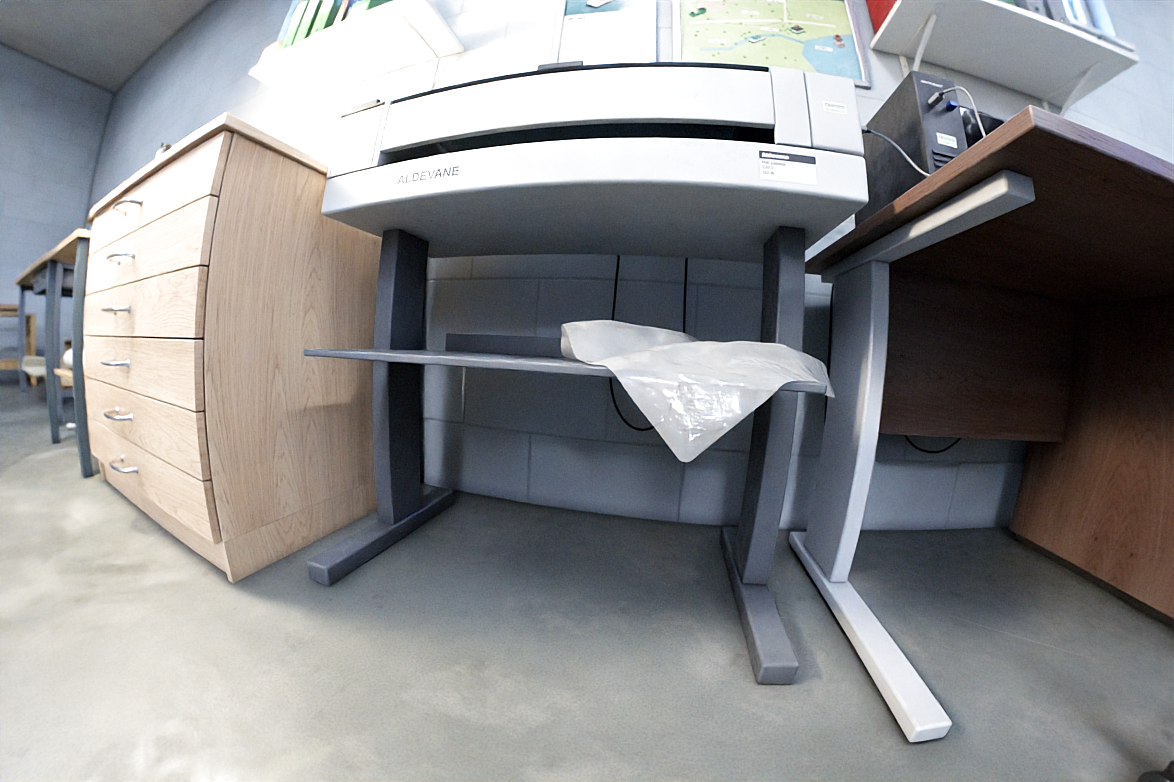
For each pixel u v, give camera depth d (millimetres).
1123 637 291
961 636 447
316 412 736
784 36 881
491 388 1126
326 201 616
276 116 1275
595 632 572
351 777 249
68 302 1930
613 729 375
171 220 459
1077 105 653
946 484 885
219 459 499
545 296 1079
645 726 380
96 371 585
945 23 618
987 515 853
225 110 1374
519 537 902
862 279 633
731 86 472
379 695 374
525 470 1122
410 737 323
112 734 167
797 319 609
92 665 220
